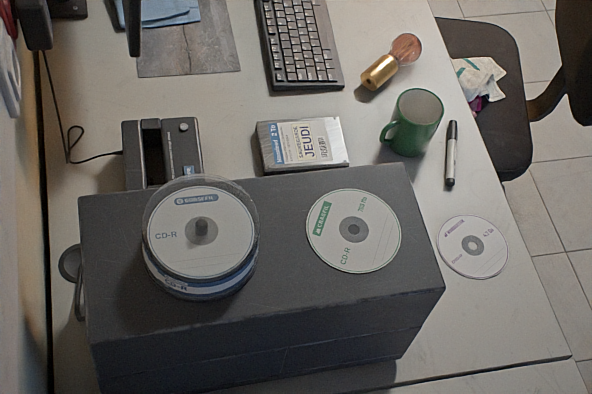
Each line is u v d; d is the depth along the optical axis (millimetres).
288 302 868
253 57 1393
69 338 1070
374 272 903
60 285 1110
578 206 2231
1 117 786
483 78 1777
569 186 2266
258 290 871
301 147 1266
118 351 849
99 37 1369
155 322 835
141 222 899
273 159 1246
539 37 2587
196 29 1409
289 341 942
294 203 940
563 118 2407
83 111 1279
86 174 1215
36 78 1337
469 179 1308
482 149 1347
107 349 837
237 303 859
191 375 969
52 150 1230
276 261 894
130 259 871
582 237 2175
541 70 2506
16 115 843
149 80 1333
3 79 792
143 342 843
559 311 2038
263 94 1350
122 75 1331
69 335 1073
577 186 2270
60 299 1099
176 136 1189
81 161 1212
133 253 876
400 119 1247
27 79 1212
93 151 1239
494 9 2633
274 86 1342
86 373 1048
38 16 872
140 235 889
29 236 1026
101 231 886
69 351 1061
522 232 2158
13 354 704
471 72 1778
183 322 839
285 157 1251
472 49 1857
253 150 1282
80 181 1207
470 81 1736
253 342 918
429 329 1148
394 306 916
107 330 824
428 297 914
